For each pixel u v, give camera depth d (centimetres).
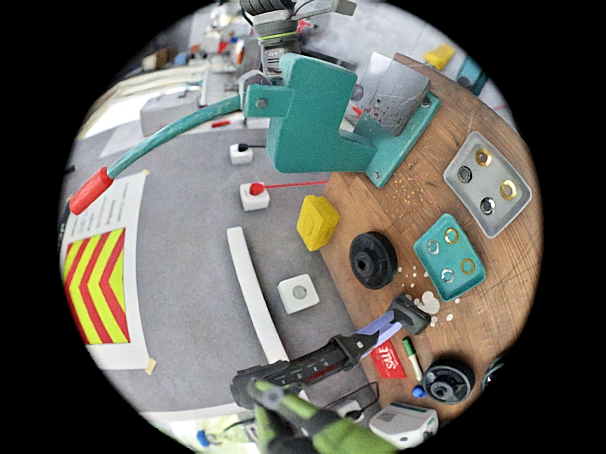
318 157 27.4
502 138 11.5
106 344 23.6
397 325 27.2
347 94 18.8
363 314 45.6
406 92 18.2
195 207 56.5
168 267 43.6
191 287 43.2
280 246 58.1
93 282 30.1
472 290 19.4
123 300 32.9
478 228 18.3
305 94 17.4
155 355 29.5
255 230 58.7
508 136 10.5
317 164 28.7
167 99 70.6
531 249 10.1
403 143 25.7
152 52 248.1
